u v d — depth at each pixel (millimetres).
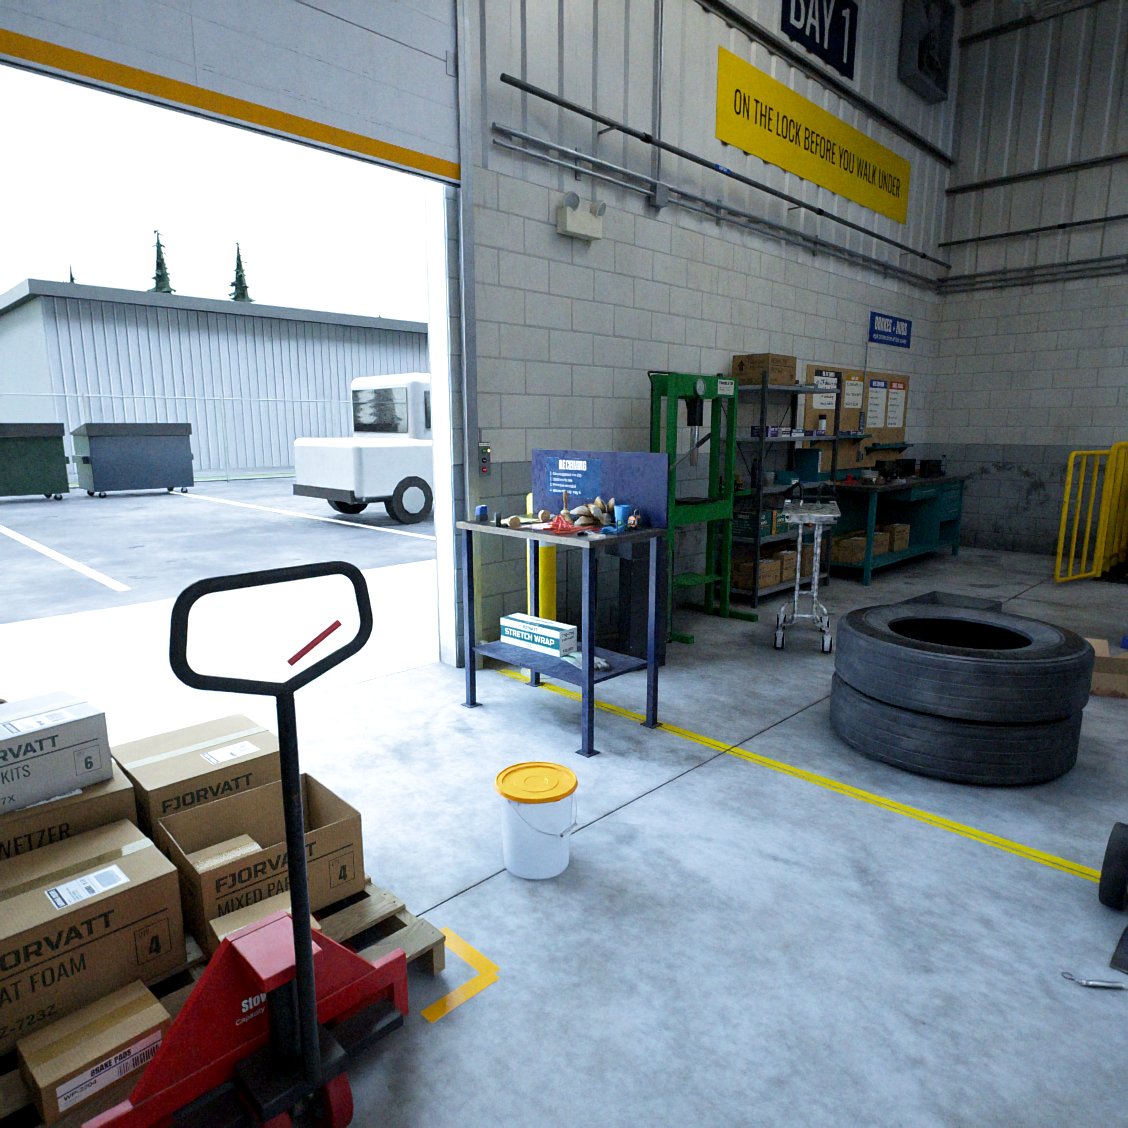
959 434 9049
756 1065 1744
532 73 4383
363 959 1756
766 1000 1941
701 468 6088
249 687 1246
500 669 4572
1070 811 2889
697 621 5686
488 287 4368
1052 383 8319
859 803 2951
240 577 1214
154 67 2989
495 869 2514
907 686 3101
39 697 2234
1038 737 3018
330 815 2316
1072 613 5919
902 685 3116
